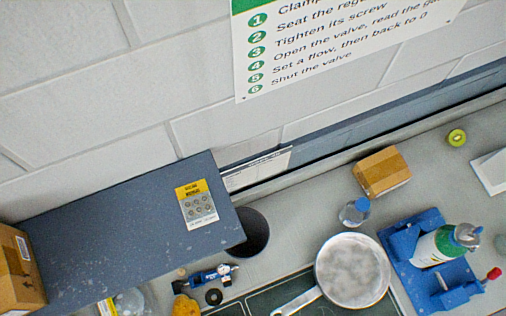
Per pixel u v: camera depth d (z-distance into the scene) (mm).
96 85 609
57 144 709
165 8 523
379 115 1241
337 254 1371
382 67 942
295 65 764
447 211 1415
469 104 1430
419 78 1093
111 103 663
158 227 913
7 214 870
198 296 1341
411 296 1327
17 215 893
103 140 756
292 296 1339
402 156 1472
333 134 1233
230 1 549
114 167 869
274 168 1283
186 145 908
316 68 806
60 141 704
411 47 905
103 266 890
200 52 635
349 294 1334
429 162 1465
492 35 1025
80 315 1327
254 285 1350
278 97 873
